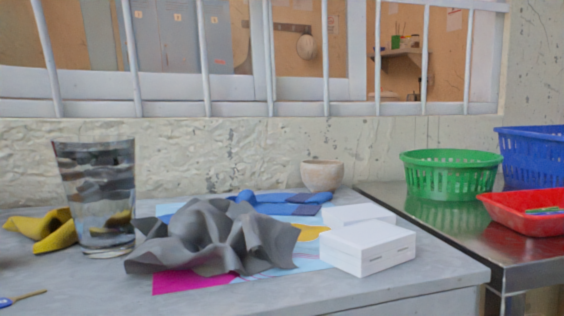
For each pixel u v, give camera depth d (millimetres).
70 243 651
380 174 1137
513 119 1268
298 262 603
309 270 578
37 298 499
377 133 1110
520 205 848
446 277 567
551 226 710
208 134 956
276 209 839
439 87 3823
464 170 920
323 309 506
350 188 1112
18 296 498
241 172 999
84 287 525
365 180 1124
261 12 994
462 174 923
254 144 998
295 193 964
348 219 706
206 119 948
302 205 869
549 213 807
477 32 1273
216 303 491
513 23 1201
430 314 570
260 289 525
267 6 957
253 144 997
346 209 762
